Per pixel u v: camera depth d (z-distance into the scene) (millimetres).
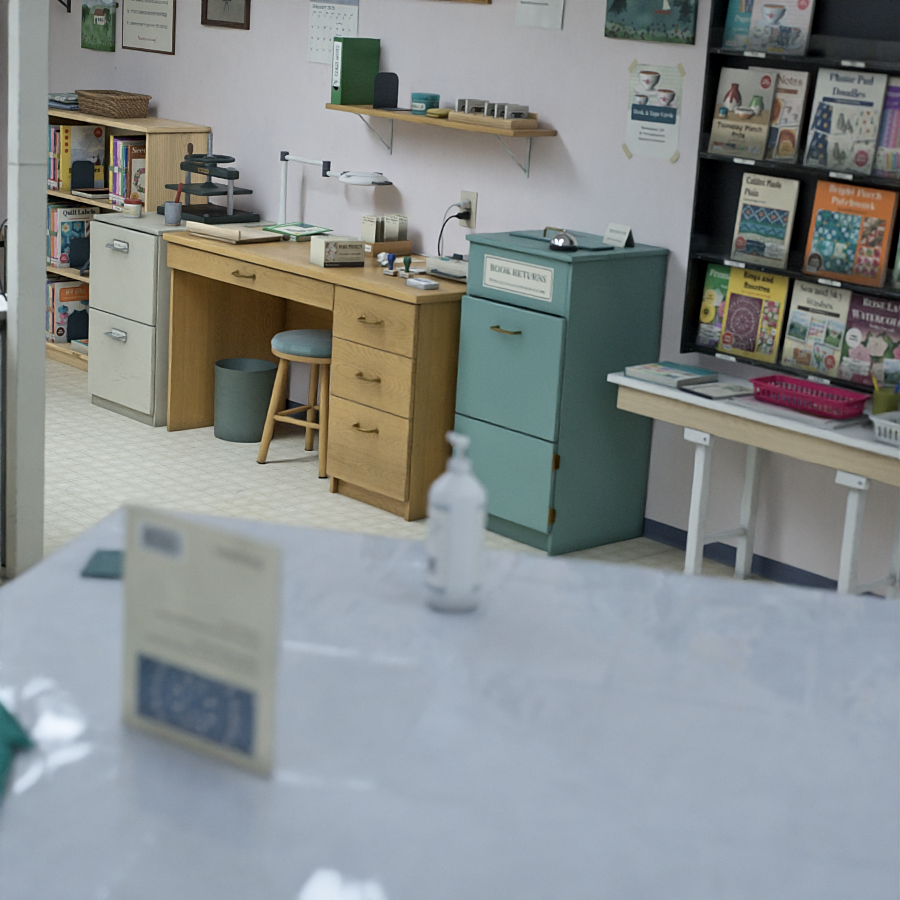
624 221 6109
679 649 2979
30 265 5190
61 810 2297
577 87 6190
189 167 7441
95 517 6046
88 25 8223
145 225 7135
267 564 2357
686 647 2990
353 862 2211
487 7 6450
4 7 8755
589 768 2513
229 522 3495
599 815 2374
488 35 6462
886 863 2291
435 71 6677
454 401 6225
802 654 2990
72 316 8264
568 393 5818
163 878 2145
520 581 3260
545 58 6280
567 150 6256
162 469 6648
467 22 6530
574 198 6259
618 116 6075
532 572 3314
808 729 2690
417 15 6711
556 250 5776
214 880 2147
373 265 6531
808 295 5576
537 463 5888
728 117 5676
